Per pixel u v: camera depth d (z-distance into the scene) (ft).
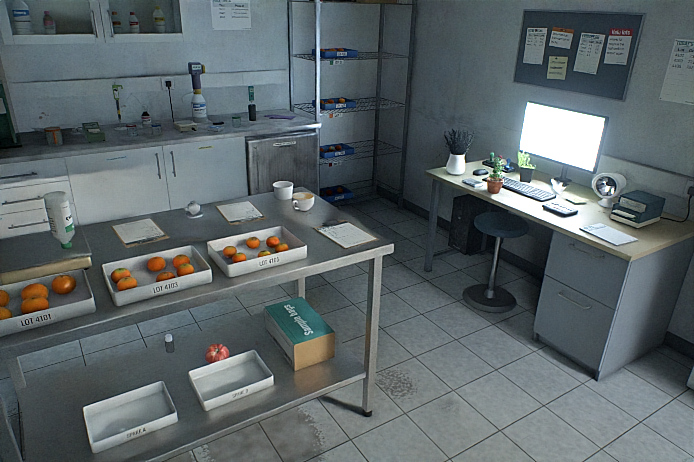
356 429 7.428
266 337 8.039
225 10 12.040
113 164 10.159
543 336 9.205
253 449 7.053
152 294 5.150
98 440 6.085
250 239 6.152
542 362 8.926
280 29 12.933
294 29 13.129
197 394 6.712
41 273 5.397
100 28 9.965
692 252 8.670
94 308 4.893
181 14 10.648
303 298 8.252
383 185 16.151
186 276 5.282
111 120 11.599
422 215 14.768
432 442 7.242
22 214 9.615
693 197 8.378
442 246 13.080
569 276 8.477
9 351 4.432
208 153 11.124
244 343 7.886
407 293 10.928
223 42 12.298
